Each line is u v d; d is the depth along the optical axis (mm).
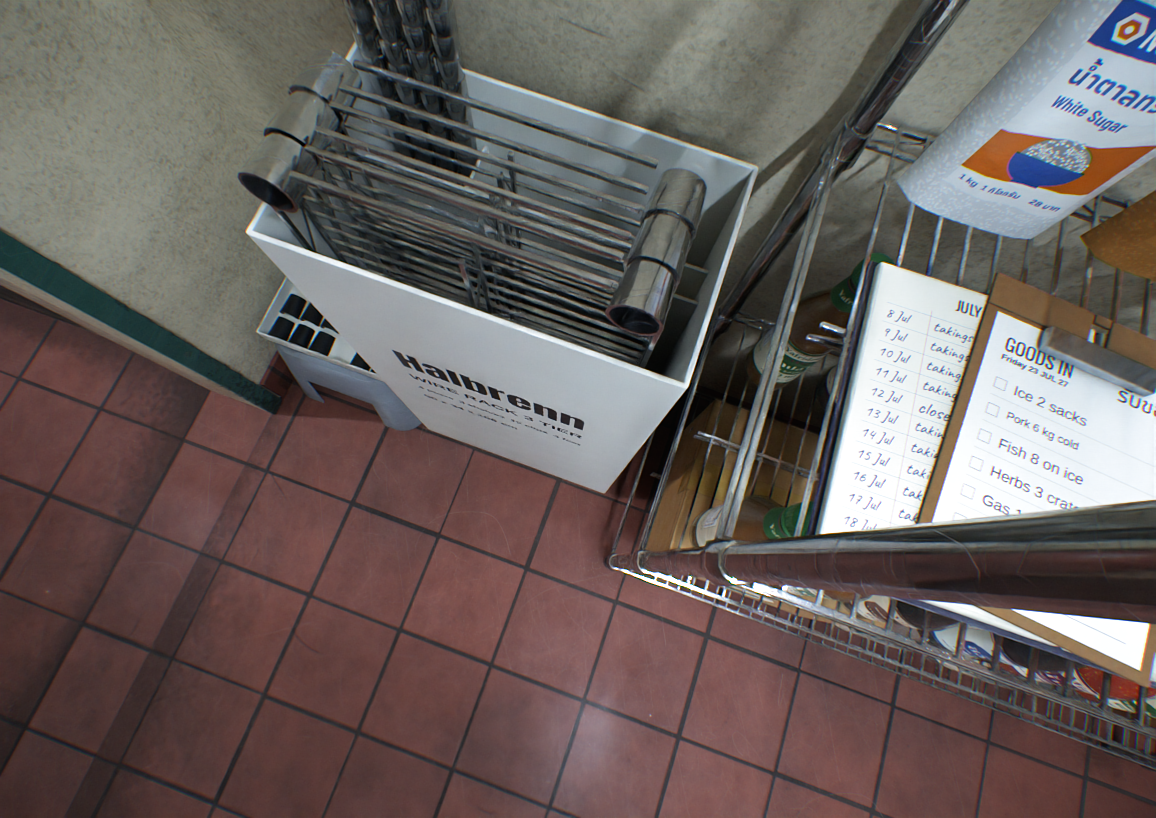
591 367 535
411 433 1293
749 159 606
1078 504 393
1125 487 397
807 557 258
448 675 1173
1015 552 142
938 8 373
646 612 1218
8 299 1285
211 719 1136
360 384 1096
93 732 1123
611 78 570
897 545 193
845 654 1125
